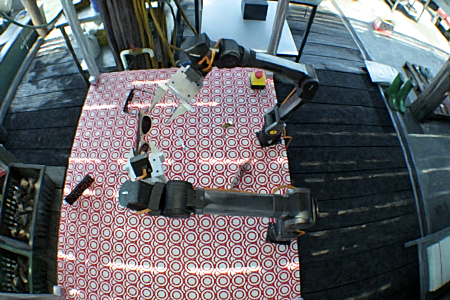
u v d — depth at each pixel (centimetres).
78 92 229.7
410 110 240.8
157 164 60.6
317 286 156.5
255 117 116.8
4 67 215.2
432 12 455.3
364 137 219.1
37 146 198.2
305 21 303.4
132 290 78.9
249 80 127.5
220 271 85.0
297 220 52.5
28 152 194.5
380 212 184.1
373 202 188.5
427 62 301.9
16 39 223.7
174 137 110.1
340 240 173.5
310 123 223.1
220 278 83.7
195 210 49.7
